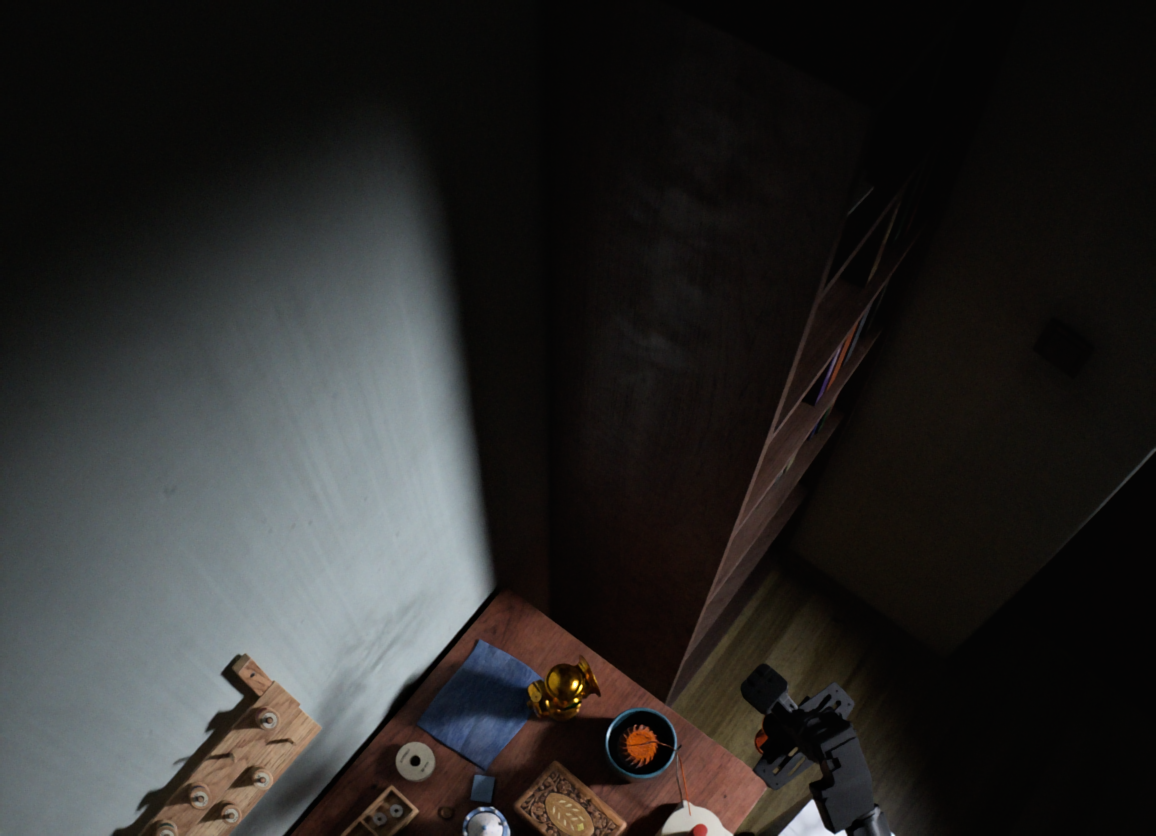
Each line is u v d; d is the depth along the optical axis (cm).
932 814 225.6
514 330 120.2
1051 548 176.1
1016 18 100.9
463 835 147.4
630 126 86.6
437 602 155.8
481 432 130.5
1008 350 148.9
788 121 73.4
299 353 86.2
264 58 61.2
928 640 234.6
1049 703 234.4
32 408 62.9
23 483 66.2
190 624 97.8
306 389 90.6
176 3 52.3
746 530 179.0
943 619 223.0
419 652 163.0
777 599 250.9
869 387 182.3
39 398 63.0
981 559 195.7
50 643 79.4
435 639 165.9
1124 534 194.5
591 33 80.2
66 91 50.0
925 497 194.7
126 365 68.7
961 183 131.5
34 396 62.5
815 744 112.6
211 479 86.4
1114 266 120.8
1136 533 191.2
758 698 121.0
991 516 183.3
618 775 158.7
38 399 63.0
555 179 100.6
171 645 96.9
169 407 75.7
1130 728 229.4
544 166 101.7
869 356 170.5
